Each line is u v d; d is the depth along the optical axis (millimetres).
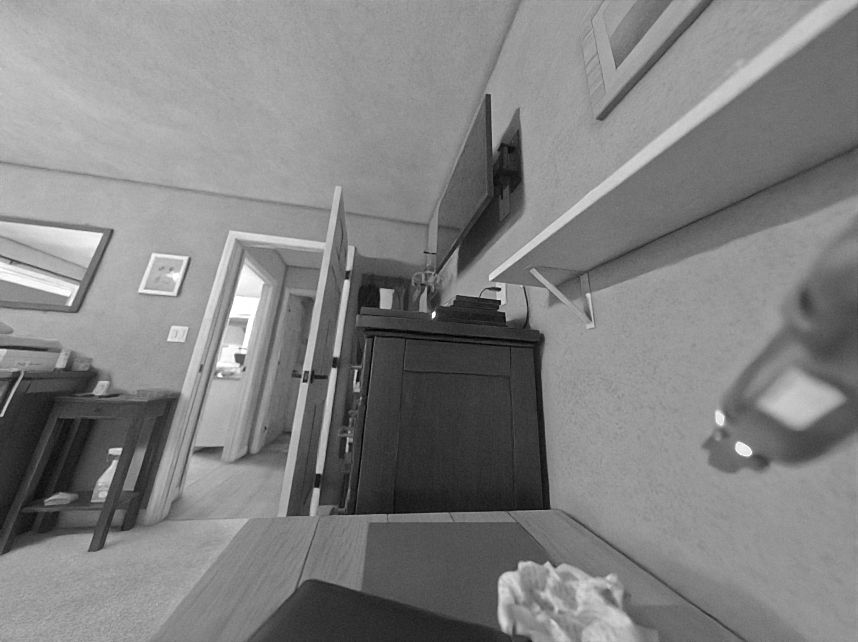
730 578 329
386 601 298
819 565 268
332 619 270
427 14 1191
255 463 3060
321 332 1551
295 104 1628
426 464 623
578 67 716
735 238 359
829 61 204
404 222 2792
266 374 3693
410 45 1306
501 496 633
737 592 322
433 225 2575
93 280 2143
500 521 527
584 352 592
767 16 352
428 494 607
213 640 269
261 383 3653
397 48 1321
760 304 329
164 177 2335
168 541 1644
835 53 199
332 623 266
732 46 386
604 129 604
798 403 124
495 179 1058
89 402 1704
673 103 459
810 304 125
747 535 319
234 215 2492
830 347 104
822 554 267
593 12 655
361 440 620
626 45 554
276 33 1288
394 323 667
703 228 397
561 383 651
